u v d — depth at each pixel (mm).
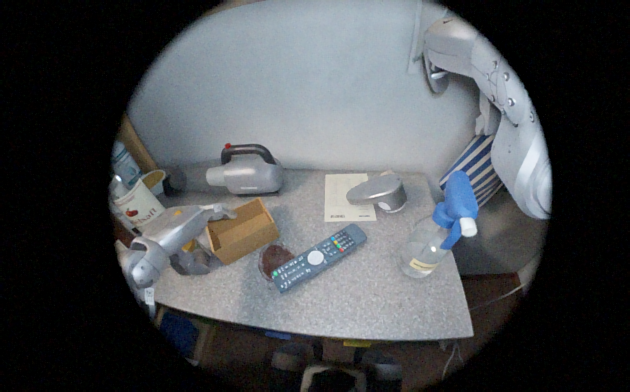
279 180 504
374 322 310
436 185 615
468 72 114
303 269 362
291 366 396
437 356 879
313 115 483
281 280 348
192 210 275
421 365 858
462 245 870
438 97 419
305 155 576
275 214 486
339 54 378
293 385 359
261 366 888
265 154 453
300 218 474
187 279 369
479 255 933
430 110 444
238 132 536
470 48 98
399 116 464
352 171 594
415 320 307
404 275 365
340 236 409
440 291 338
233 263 395
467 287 1126
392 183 427
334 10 320
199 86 442
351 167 593
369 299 338
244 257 405
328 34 352
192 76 424
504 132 94
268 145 561
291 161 597
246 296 347
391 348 935
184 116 506
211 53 385
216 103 475
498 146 99
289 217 477
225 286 360
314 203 507
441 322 301
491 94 85
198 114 500
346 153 558
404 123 476
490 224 739
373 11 315
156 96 460
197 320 960
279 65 402
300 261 373
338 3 310
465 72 117
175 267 270
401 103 440
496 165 104
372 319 314
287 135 532
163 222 251
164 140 572
